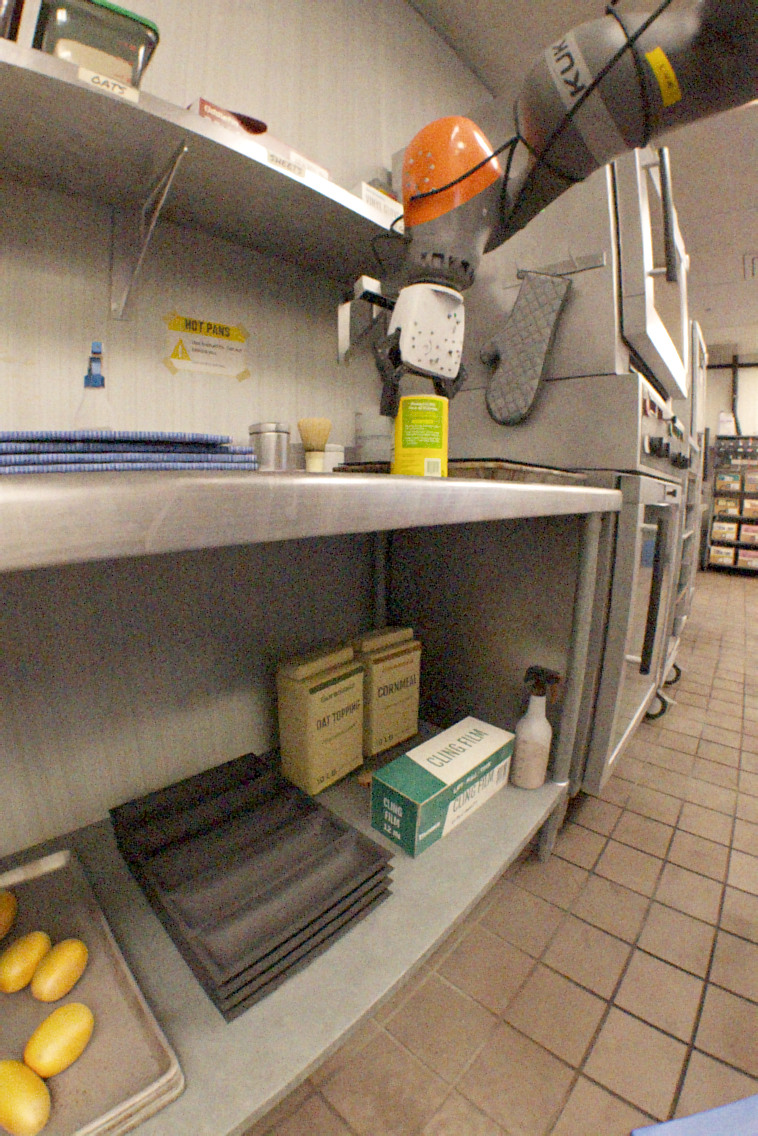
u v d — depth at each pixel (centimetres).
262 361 104.1
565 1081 53.0
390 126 121.1
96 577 84.1
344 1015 49.3
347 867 66.6
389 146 122.2
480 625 120.8
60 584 79.2
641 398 85.7
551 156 38.2
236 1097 38.5
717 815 109.8
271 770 88.3
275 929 54.8
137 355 83.3
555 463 100.2
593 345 89.2
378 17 109.7
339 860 67.5
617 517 96.3
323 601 128.6
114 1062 37.8
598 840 108.0
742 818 106.6
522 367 97.8
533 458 103.9
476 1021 65.3
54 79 41.9
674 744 149.5
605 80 29.7
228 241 92.3
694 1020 58.1
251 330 100.6
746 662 220.1
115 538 20.7
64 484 18.8
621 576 95.0
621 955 74.2
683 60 27.3
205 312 91.8
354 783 101.9
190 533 23.5
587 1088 51.3
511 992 70.2
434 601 131.1
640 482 89.4
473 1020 65.5
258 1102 38.2
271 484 26.8
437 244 48.2
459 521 41.9
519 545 109.7
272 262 101.2
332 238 92.9
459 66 142.1
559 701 106.3
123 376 82.1
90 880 68.7
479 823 87.0
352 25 103.5
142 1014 43.0
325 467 107.6
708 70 27.2
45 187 63.7
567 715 94.7
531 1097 51.5
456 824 86.4
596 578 96.6
